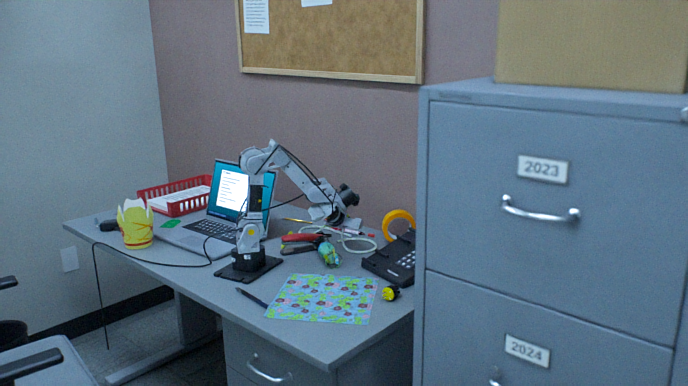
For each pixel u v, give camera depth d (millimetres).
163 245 1865
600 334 853
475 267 982
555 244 871
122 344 2630
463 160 950
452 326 1045
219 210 2041
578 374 893
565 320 888
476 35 1561
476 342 1016
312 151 2120
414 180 1821
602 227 816
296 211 2184
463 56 1603
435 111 967
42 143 2428
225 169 2039
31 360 1333
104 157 2643
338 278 1592
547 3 928
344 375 1265
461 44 1599
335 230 1953
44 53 2370
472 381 1042
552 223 867
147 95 2747
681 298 764
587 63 903
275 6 2063
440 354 1081
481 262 971
